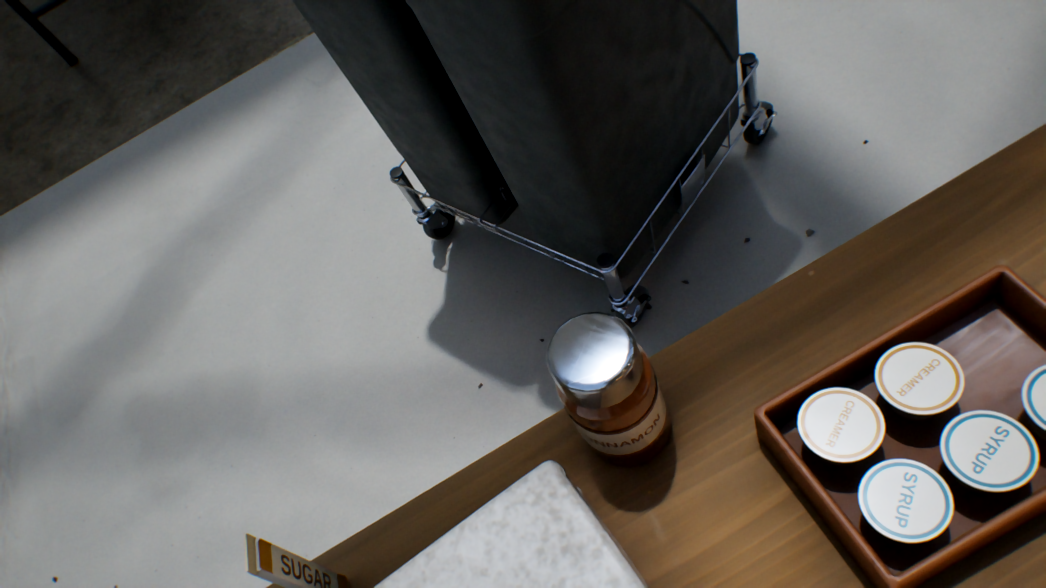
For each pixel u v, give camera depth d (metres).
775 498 0.401
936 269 0.438
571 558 0.366
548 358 0.367
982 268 0.430
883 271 0.446
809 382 0.396
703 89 1.294
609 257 1.273
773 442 0.391
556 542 0.372
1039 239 0.429
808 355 0.434
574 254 1.374
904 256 0.447
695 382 0.445
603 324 0.367
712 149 1.424
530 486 0.389
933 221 0.453
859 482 0.389
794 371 0.432
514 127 1.097
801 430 0.384
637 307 1.414
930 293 0.432
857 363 0.400
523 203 1.323
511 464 0.453
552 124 1.041
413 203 1.583
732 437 0.423
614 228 1.256
